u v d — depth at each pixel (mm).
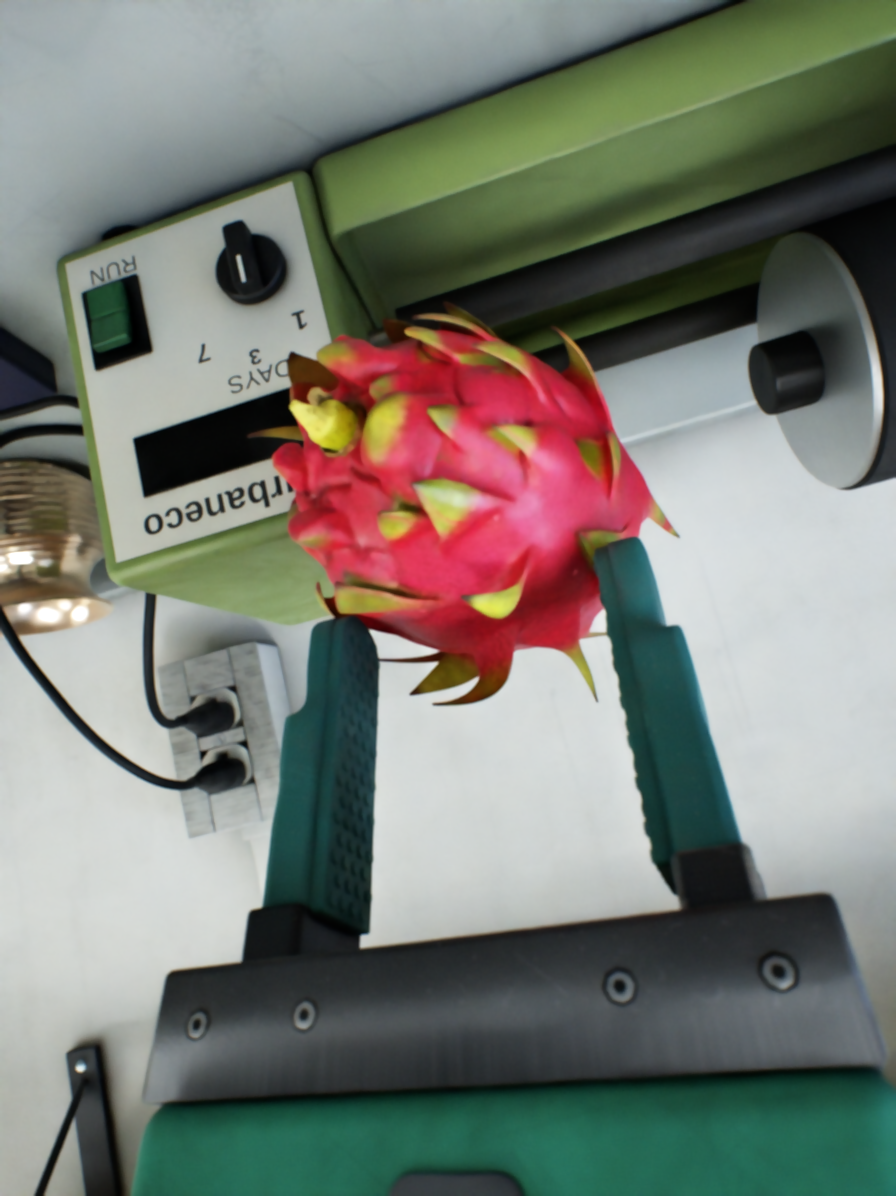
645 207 355
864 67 300
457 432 155
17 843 573
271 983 123
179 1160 112
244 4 228
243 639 565
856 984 93
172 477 268
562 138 262
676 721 135
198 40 235
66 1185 529
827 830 476
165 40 233
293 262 273
